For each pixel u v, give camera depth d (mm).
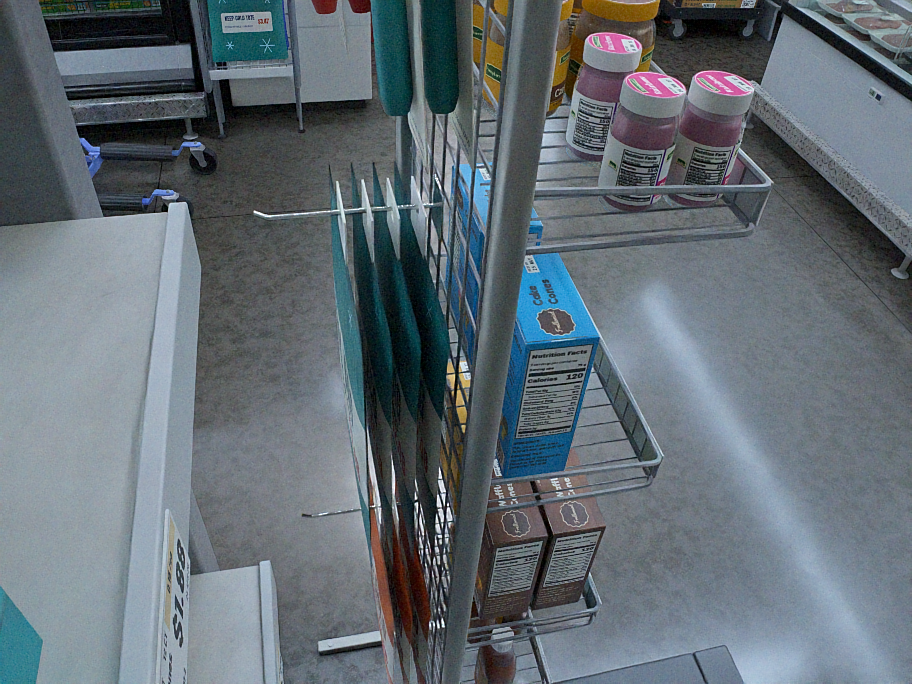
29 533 203
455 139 3549
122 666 174
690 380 2428
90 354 256
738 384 2426
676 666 857
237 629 500
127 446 228
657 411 2319
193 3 2733
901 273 2929
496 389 561
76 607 189
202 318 2521
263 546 1897
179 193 3083
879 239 3126
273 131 3517
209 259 2763
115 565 198
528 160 426
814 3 3470
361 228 728
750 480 2136
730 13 4627
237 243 2845
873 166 3112
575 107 568
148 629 182
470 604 811
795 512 2060
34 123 284
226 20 3020
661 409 2326
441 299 2663
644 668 854
